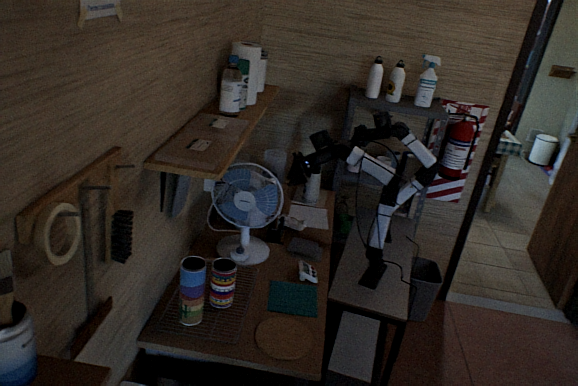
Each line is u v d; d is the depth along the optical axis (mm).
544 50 5878
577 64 5904
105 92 934
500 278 3542
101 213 1011
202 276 1368
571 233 3271
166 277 1591
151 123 1207
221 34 1757
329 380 2096
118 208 1031
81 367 691
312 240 2022
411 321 2946
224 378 1446
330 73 2665
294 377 1409
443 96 2641
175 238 1617
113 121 991
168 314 1493
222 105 1602
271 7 2558
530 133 6320
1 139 659
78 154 872
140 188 1210
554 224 3563
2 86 642
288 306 1595
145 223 1294
